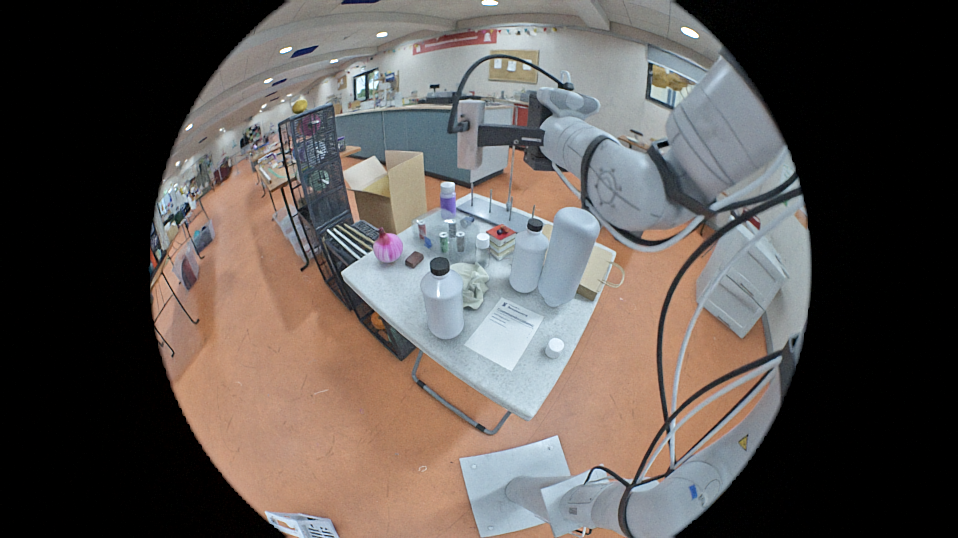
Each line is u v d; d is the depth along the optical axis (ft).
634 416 2.923
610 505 0.470
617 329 4.303
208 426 1.312
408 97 15.892
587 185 0.692
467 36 10.407
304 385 3.090
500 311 1.750
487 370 1.414
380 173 6.099
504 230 2.100
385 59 14.686
